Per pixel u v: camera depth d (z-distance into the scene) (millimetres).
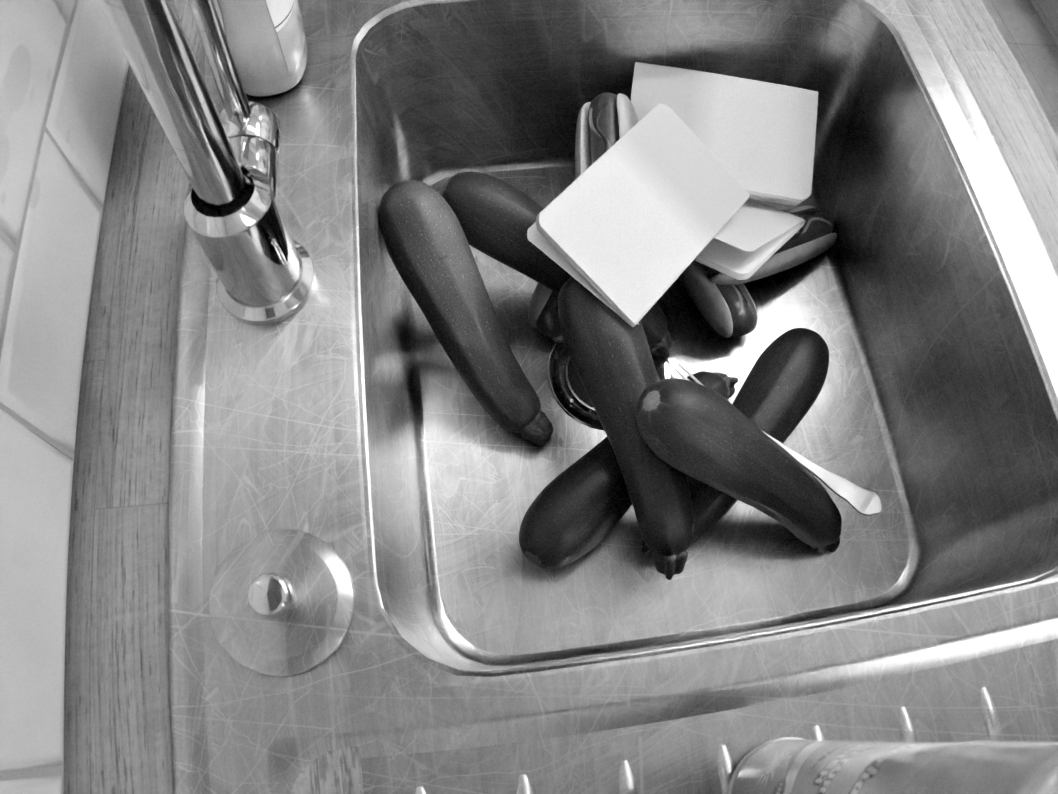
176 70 269
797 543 555
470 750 342
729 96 585
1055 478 419
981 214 468
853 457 582
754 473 474
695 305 627
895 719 353
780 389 548
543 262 550
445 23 536
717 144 582
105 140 444
